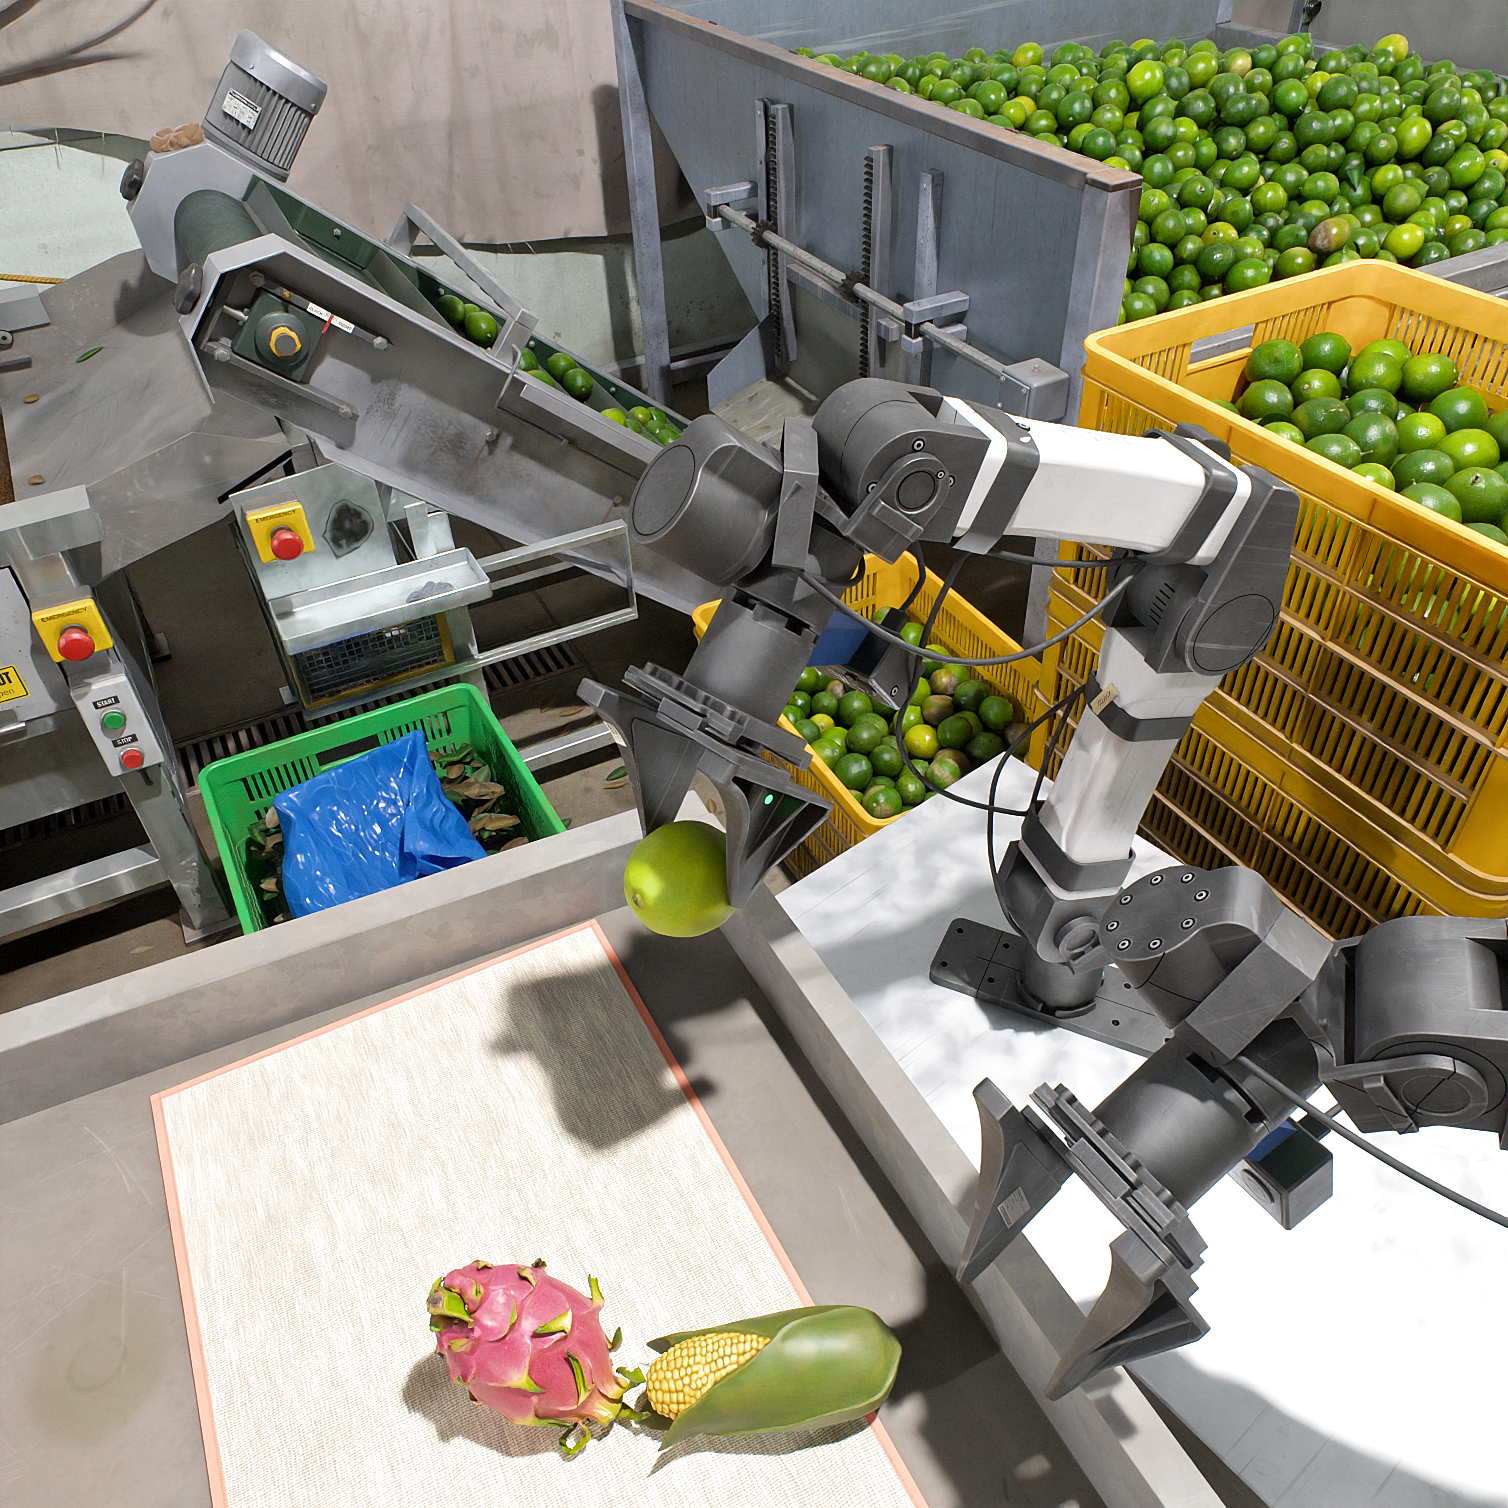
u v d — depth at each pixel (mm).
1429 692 1043
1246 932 511
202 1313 759
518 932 971
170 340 2034
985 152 1707
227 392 1608
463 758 1913
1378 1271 818
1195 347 1738
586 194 3095
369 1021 922
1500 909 1083
